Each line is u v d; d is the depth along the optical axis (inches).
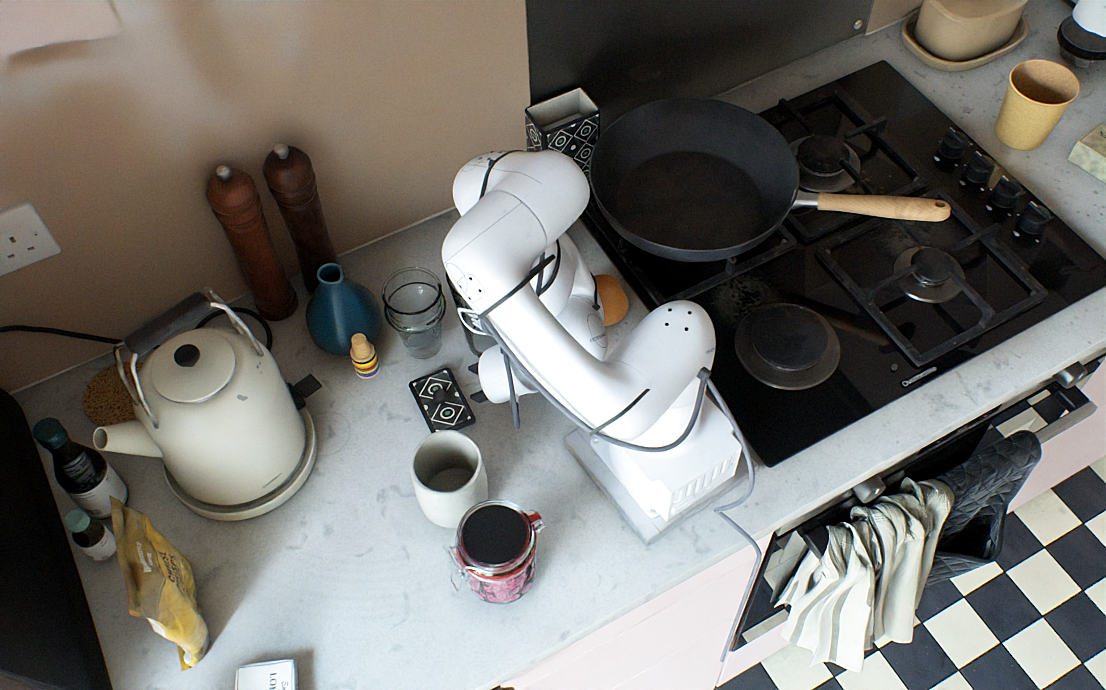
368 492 50.06
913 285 55.95
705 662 68.61
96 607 47.05
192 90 45.50
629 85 60.02
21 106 42.05
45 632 43.09
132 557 41.37
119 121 44.82
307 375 53.81
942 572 64.25
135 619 46.71
